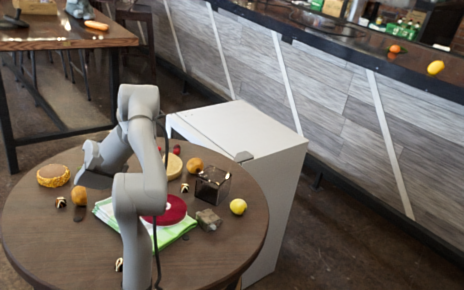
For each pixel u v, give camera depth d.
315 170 3.153
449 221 2.413
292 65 3.092
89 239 0.981
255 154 1.586
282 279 2.162
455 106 2.240
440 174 2.386
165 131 0.654
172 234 1.009
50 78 3.992
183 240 1.016
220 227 1.076
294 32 2.693
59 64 4.332
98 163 0.855
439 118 2.317
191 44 4.138
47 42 2.231
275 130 1.797
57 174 1.135
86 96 3.766
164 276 0.912
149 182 0.566
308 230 2.537
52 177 1.123
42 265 0.901
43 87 3.797
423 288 2.267
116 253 0.953
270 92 3.354
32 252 0.929
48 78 3.985
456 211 2.367
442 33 4.829
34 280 0.877
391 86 2.495
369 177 2.766
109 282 0.882
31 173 1.174
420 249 2.542
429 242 2.338
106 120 3.422
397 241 2.574
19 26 2.343
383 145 2.626
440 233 2.473
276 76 3.254
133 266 0.621
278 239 2.035
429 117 2.359
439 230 2.473
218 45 3.767
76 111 3.486
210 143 1.614
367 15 5.814
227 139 1.663
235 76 3.680
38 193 1.103
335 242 2.477
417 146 2.452
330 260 2.338
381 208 2.530
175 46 4.396
